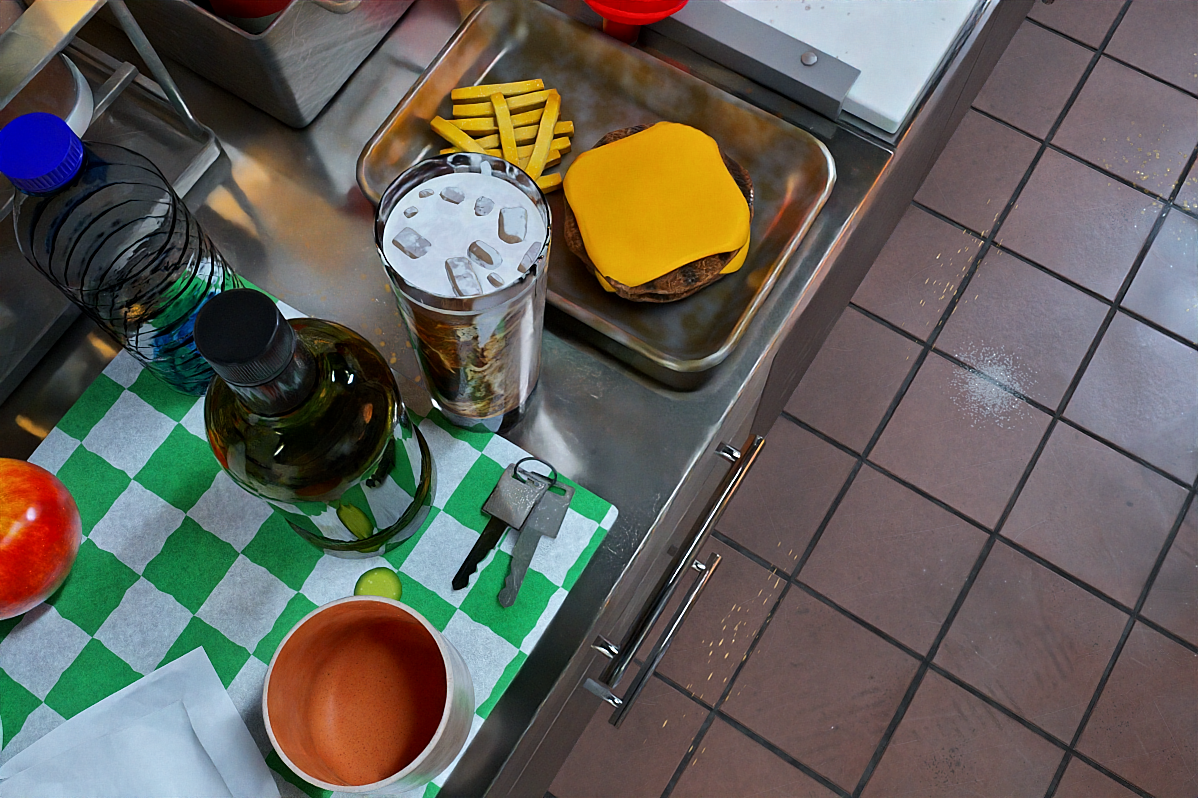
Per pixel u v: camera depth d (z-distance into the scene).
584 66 0.659
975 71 1.262
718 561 0.990
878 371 1.566
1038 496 1.496
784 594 1.461
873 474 1.513
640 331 0.599
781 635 1.439
